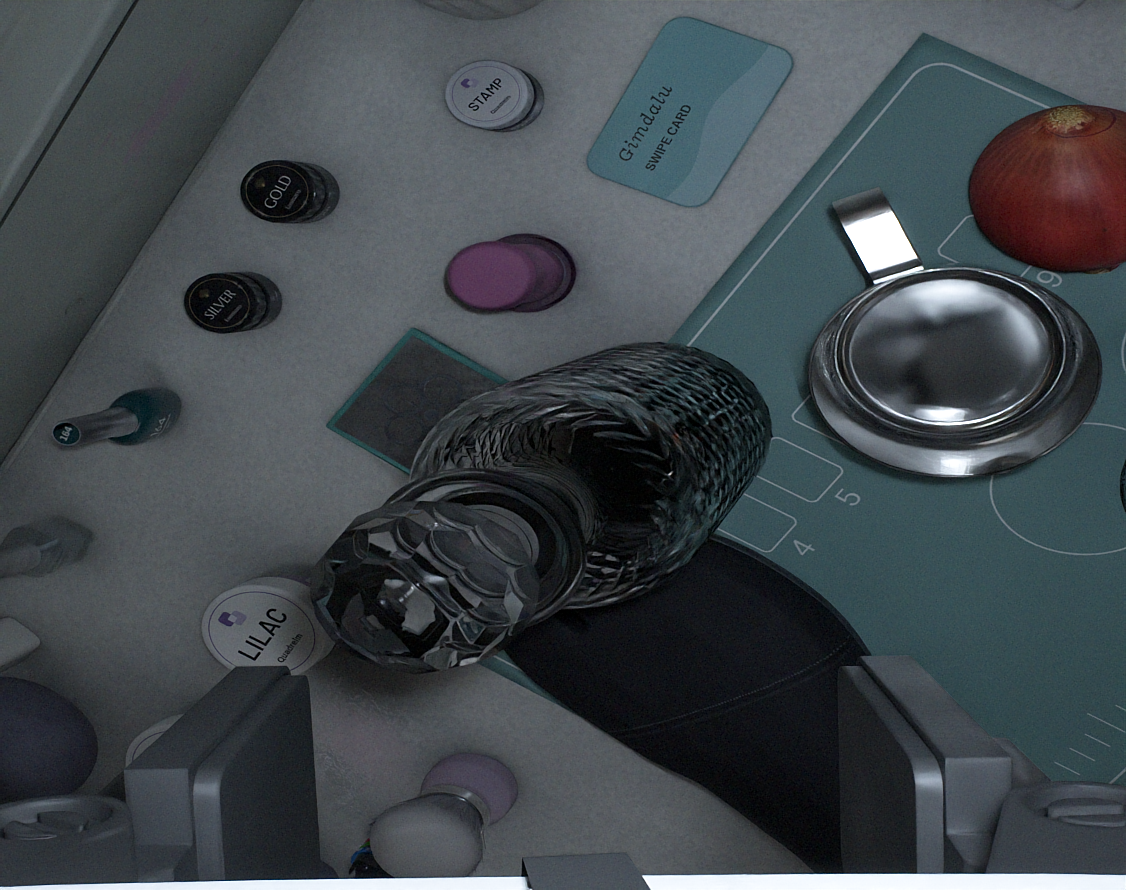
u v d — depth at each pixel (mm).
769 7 553
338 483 642
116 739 701
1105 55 529
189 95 573
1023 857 97
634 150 576
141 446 661
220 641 625
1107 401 555
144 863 112
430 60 589
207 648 677
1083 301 549
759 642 561
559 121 582
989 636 586
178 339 645
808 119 559
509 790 638
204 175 624
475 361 614
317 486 644
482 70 559
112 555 678
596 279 593
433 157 598
